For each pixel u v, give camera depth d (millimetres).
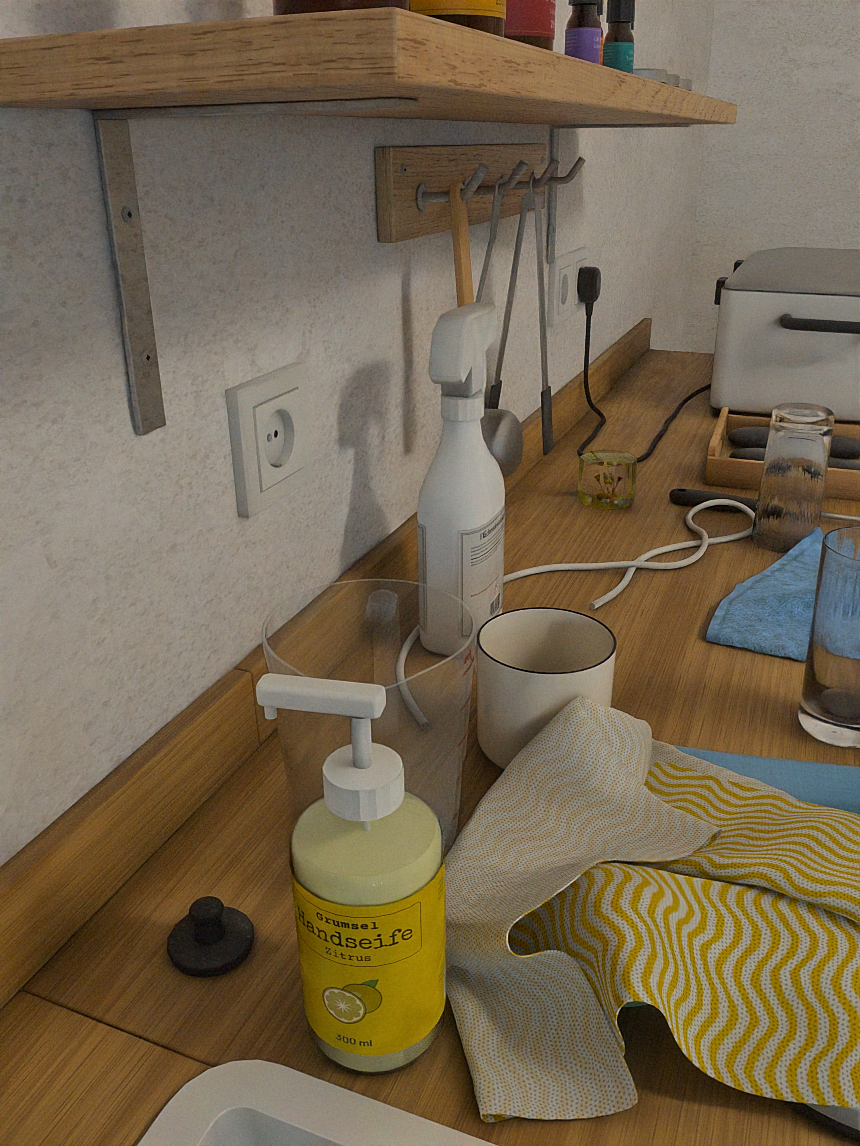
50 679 480
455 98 406
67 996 463
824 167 2168
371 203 726
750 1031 417
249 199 577
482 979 468
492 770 628
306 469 673
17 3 397
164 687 572
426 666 753
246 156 567
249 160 570
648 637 792
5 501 435
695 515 1045
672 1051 431
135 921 508
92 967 480
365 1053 411
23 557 450
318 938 391
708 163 2258
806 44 2086
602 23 1262
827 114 2124
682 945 432
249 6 546
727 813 559
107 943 494
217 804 599
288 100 399
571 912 446
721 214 2292
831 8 2041
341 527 763
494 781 617
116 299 483
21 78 349
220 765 611
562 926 448
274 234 608
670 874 473
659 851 515
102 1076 422
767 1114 401
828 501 1080
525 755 571
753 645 766
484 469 724
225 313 572
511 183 833
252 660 644
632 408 1459
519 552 957
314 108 402
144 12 468
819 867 471
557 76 450
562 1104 406
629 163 1539
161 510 544
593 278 1288
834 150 2147
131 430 509
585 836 542
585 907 440
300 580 712
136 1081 420
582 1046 424
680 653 766
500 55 377
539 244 947
